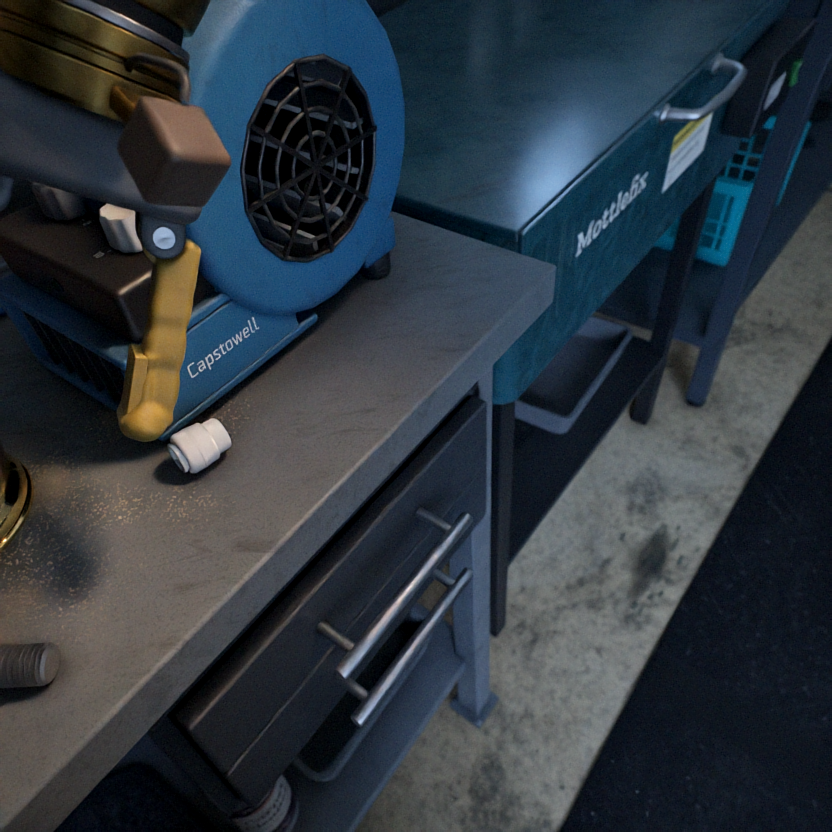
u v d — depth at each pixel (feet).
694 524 4.711
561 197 2.187
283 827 2.977
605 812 3.606
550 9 3.277
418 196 2.269
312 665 1.819
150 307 1.035
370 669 3.518
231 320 1.484
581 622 4.303
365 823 3.668
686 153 3.109
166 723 1.501
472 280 1.849
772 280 6.387
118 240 1.317
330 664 1.908
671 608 4.323
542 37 3.068
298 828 3.086
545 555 4.638
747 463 5.023
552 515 4.849
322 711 1.993
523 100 2.674
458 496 2.189
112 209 1.316
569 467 4.233
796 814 3.569
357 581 1.832
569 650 4.190
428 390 1.578
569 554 4.629
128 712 1.166
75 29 0.813
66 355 1.591
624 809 3.610
